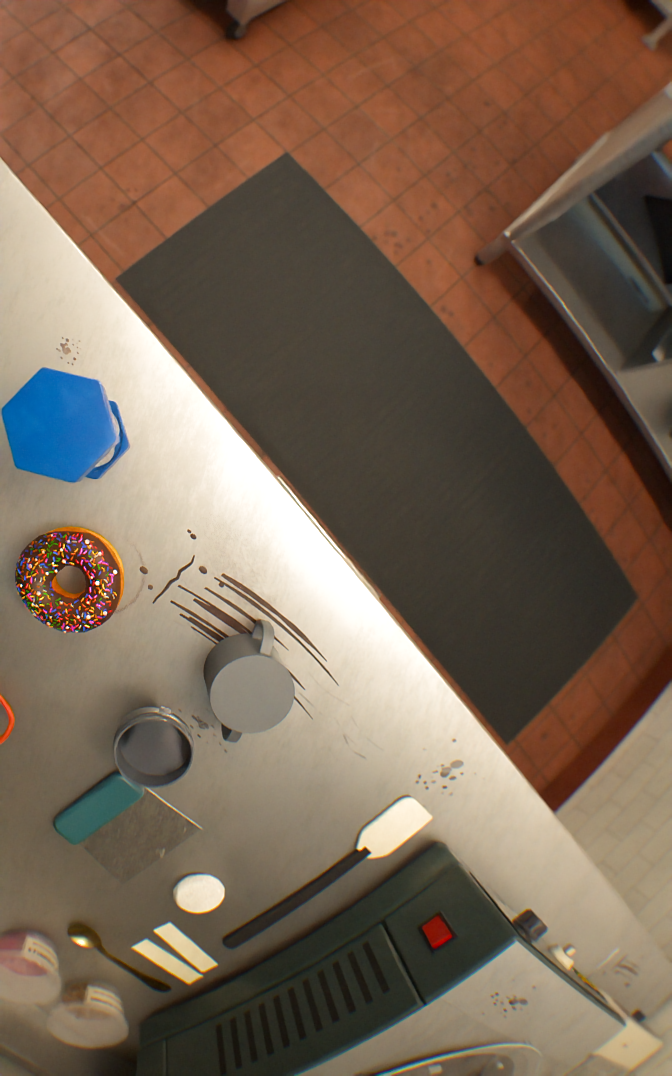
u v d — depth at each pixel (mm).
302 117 1583
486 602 1422
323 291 1514
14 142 1561
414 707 539
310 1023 359
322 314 1506
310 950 463
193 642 546
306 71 1604
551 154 1592
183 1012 457
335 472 1459
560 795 1287
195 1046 392
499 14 1662
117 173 1551
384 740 535
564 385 1501
